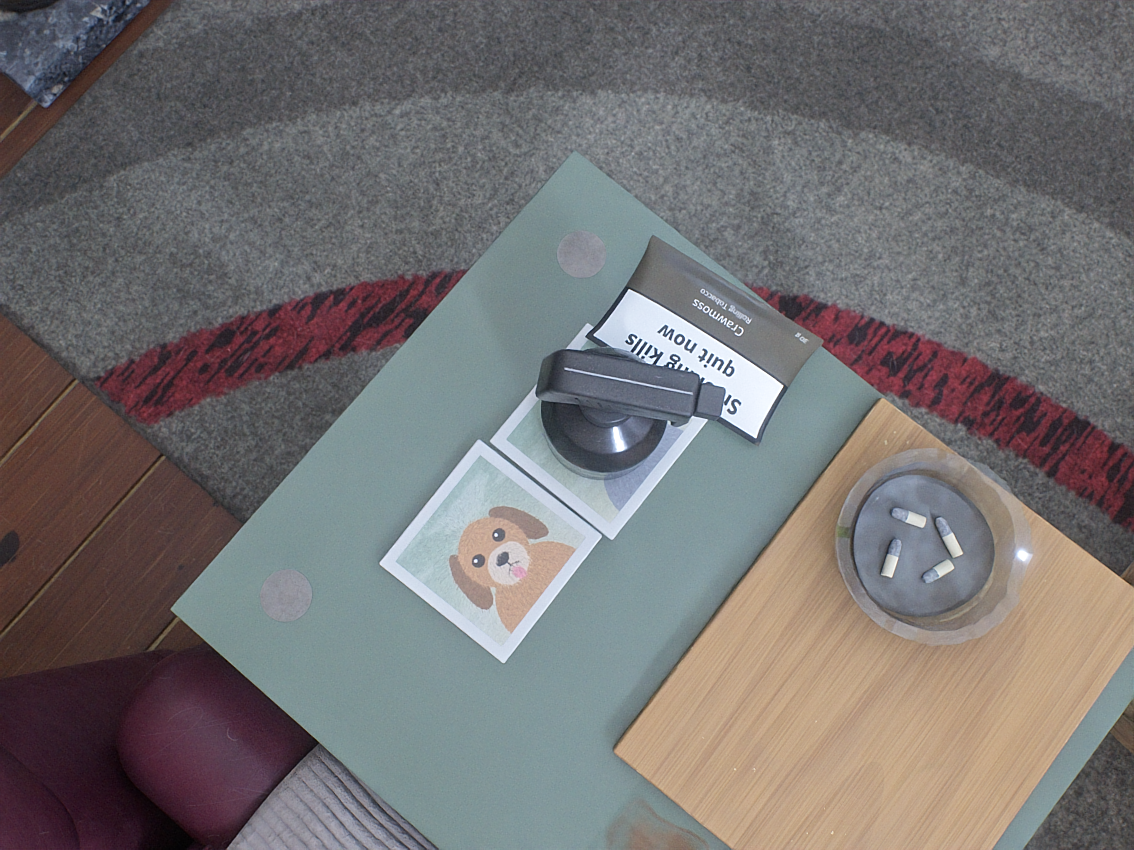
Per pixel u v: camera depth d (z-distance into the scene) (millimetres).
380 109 1222
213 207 1203
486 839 624
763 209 1207
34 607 1141
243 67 1229
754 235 1202
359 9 1241
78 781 693
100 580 1146
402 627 643
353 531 651
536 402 658
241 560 648
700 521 653
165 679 714
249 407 1169
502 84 1228
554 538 646
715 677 631
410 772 630
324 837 686
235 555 649
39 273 1190
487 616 639
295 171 1210
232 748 694
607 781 630
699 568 649
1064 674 632
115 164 1210
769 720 627
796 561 641
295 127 1218
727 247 1200
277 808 686
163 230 1199
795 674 631
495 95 1226
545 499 650
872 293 1193
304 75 1228
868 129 1222
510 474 652
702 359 647
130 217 1201
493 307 673
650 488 651
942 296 1193
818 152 1218
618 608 645
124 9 1218
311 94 1224
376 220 1202
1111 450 1168
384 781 629
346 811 695
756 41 1238
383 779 629
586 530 647
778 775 622
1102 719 637
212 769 689
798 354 654
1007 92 1230
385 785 629
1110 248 1202
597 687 638
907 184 1212
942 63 1235
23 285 1188
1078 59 1237
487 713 635
